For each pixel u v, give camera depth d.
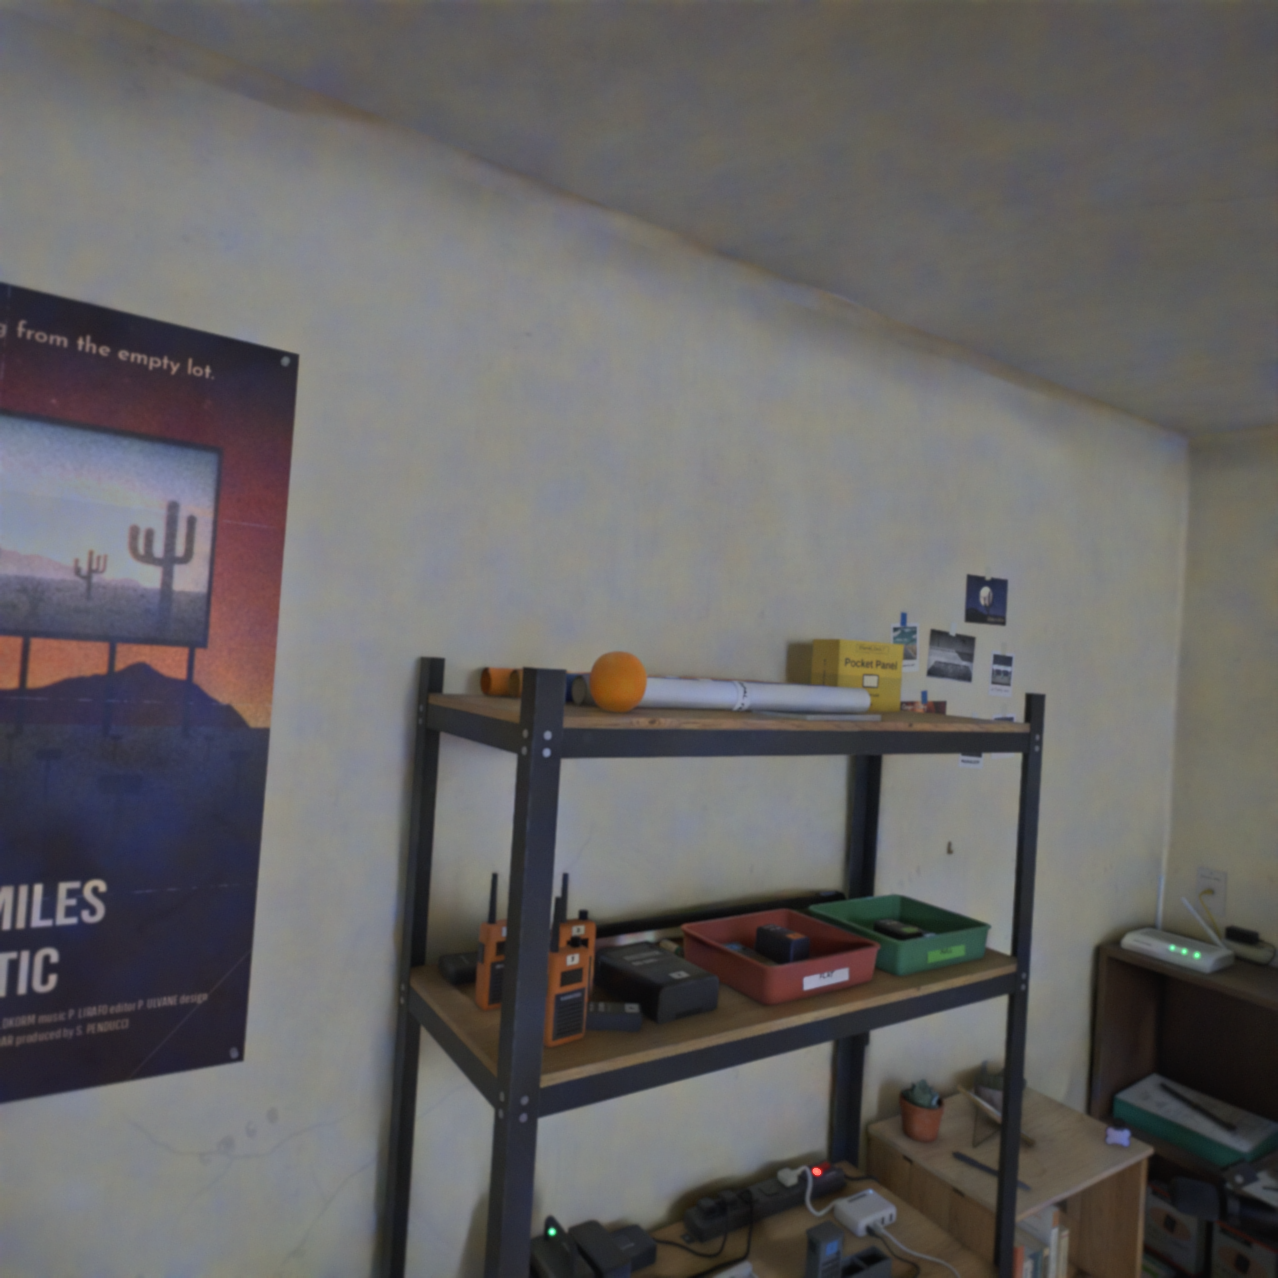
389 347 1.186
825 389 1.635
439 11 0.950
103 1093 1.023
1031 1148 1.671
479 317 1.255
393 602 1.197
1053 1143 1.695
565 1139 1.367
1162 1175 2.296
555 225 1.318
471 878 1.270
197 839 1.069
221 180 1.068
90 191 0.995
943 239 1.376
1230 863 2.239
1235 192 1.197
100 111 0.998
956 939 1.342
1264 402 2.043
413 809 1.188
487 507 1.269
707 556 1.492
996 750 1.331
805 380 1.607
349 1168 1.183
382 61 1.037
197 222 1.055
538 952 0.907
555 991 0.980
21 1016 0.976
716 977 1.107
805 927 1.368
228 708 1.084
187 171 1.048
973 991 1.315
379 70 1.054
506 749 0.955
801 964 1.154
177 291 1.045
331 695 1.155
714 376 1.491
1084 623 2.132
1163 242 1.343
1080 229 1.320
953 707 1.864
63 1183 1.003
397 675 1.203
